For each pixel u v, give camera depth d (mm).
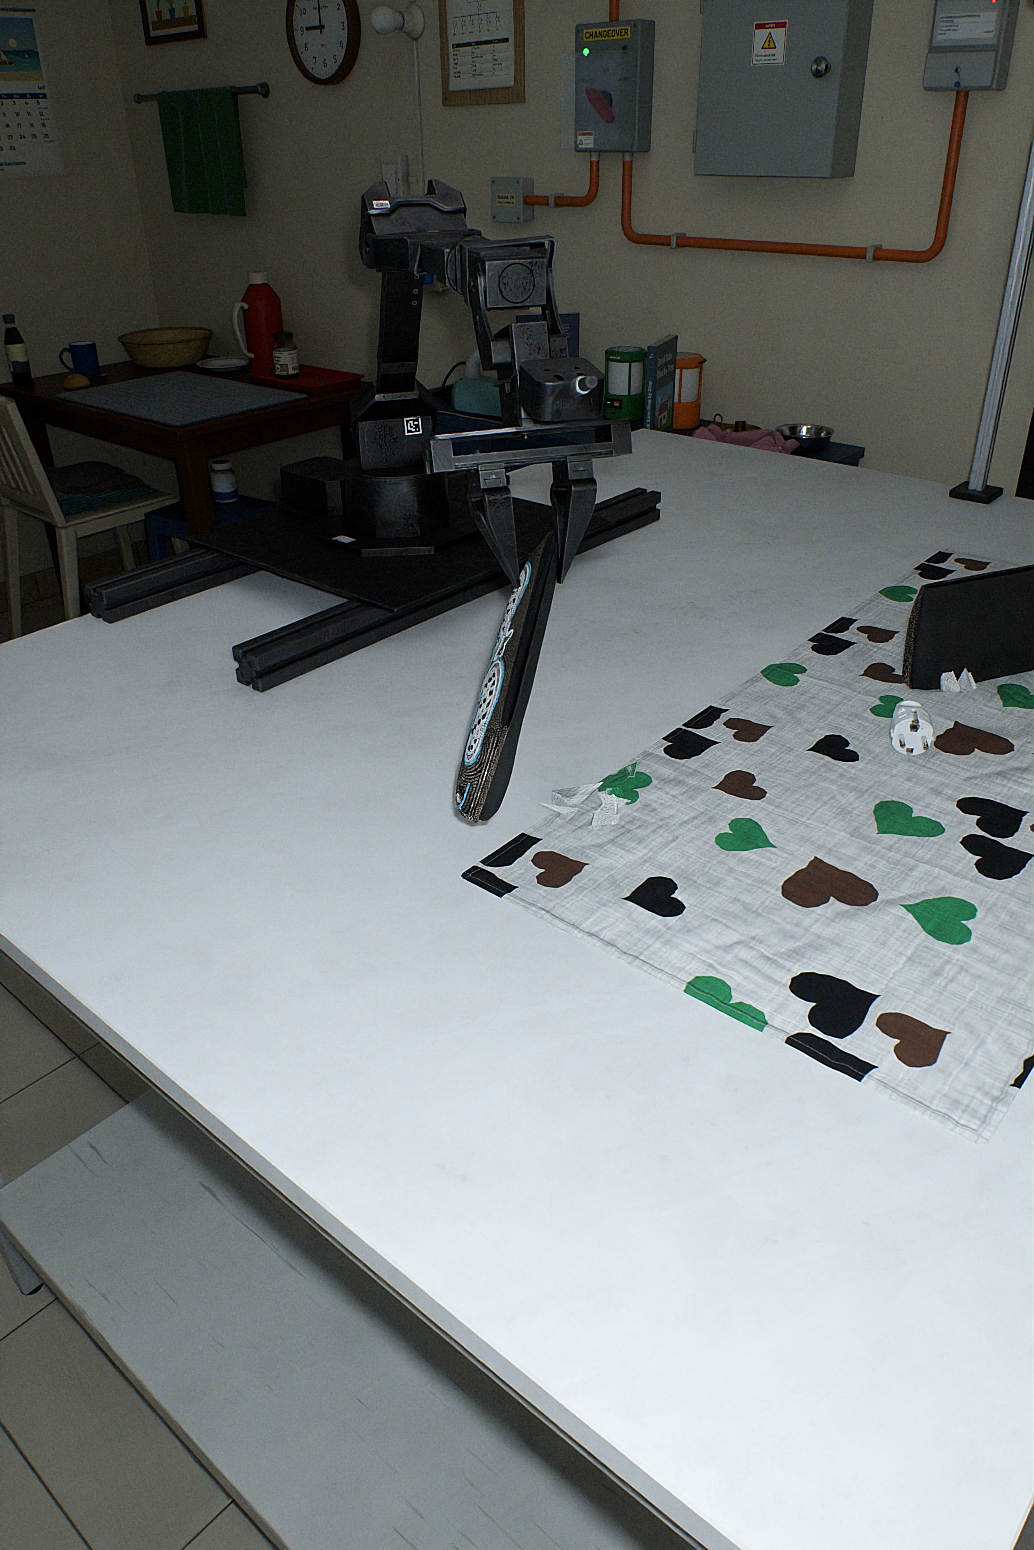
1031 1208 551
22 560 3650
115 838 858
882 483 1665
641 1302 512
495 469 769
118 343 3645
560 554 814
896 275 2058
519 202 2498
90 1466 1291
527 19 2350
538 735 992
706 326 2368
